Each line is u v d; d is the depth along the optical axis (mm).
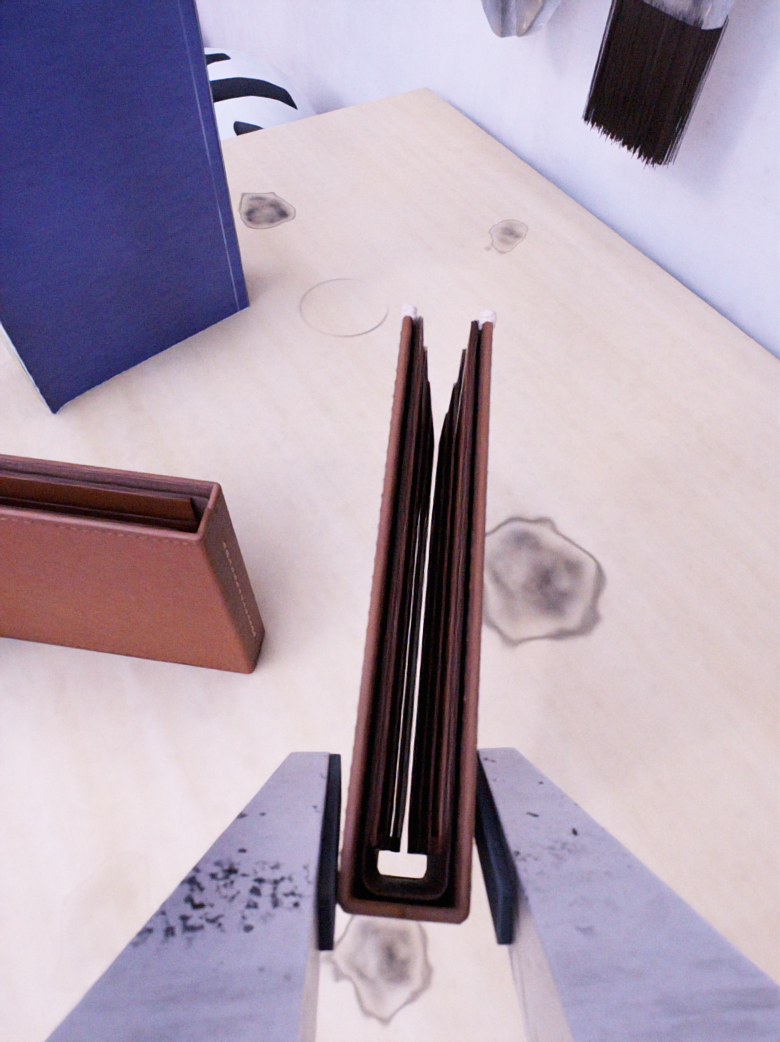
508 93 454
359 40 580
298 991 68
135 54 237
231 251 319
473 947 195
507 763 114
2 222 242
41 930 194
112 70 235
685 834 214
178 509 181
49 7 211
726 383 327
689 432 309
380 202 405
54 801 214
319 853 92
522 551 271
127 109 247
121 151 255
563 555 270
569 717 234
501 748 119
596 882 84
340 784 113
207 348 331
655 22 281
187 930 77
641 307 357
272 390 316
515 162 435
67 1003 185
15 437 296
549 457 298
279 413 308
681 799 220
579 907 80
